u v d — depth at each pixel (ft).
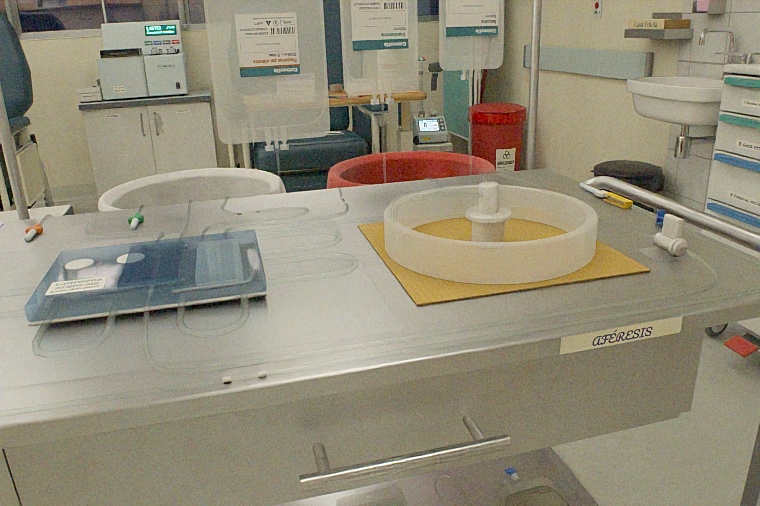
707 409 5.832
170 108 12.776
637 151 10.136
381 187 3.209
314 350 1.621
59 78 13.340
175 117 12.860
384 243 2.363
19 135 10.525
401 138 9.199
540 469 3.725
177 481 1.541
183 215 2.846
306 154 10.458
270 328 1.747
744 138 6.088
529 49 13.053
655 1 9.248
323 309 1.854
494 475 3.692
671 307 1.785
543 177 3.304
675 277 1.990
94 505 1.503
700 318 1.771
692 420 5.683
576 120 11.800
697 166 8.821
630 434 5.534
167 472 1.525
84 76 13.460
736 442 5.352
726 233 2.475
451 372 1.601
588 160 11.571
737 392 6.072
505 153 12.919
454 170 4.814
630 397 1.852
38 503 1.462
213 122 14.502
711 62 8.313
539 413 1.777
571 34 11.589
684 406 1.966
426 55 15.295
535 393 1.749
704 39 7.632
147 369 1.552
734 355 6.742
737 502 4.677
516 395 1.733
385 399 1.622
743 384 6.200
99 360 1.601
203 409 1.451
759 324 6.175
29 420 1.355
